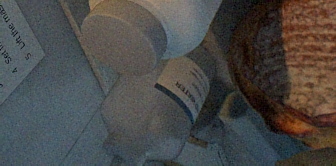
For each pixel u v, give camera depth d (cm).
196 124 45.5
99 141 56.1
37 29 45.2
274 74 26.8
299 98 24.9
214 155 50.0
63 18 48.9
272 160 38.7
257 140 38.5
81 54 52.0
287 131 27.5
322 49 23.3
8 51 41.2
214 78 43.9
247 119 38.1
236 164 52.6
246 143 39.6
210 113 46.1
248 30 29.6
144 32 17.9
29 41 43.6
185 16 18.7
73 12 47.9
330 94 23.0
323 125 24.1
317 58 23.6
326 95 23.2
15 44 41.9
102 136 56.7
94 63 52.0
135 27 18.0
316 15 23.7
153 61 18.7
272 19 26.9
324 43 23.2
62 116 49.4
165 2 18.8
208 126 44.8
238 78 32.1
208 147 48.6
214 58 41.7
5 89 41.0
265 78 27.7
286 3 26.2
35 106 45.4
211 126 44.7
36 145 45.8
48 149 47.5
